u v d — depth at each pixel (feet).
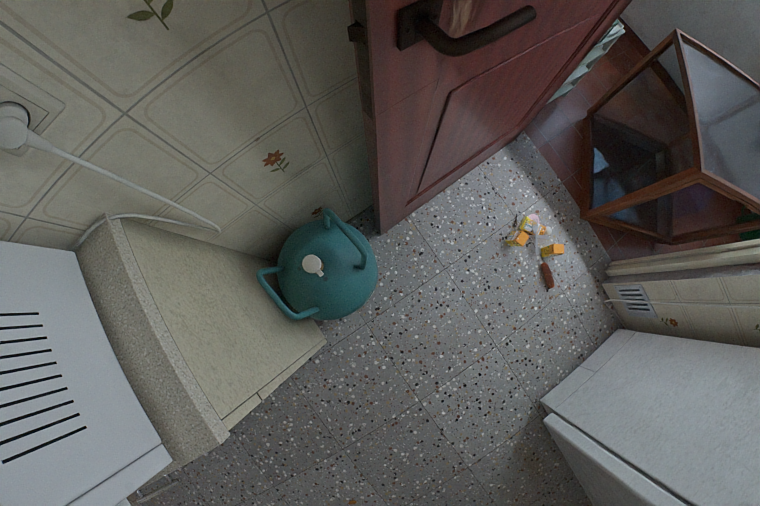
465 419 3.878
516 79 1.906
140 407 1.022
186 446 1.061
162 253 1.492
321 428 3.880
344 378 3.950
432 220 4.149
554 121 4.300
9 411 0.515
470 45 0.777
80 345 0.904
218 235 2.187
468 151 3.047
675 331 2.966
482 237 4.122
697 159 2.022
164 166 1.234
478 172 4.214
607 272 4.019
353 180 2.969
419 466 3.814
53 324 0.825
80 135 0.788
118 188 1.126
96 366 0.928
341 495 3.773
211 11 0.763
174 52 0.806
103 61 0.653
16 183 0.701
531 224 3.975
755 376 1.548
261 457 3.833
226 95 1.134
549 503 3.709
